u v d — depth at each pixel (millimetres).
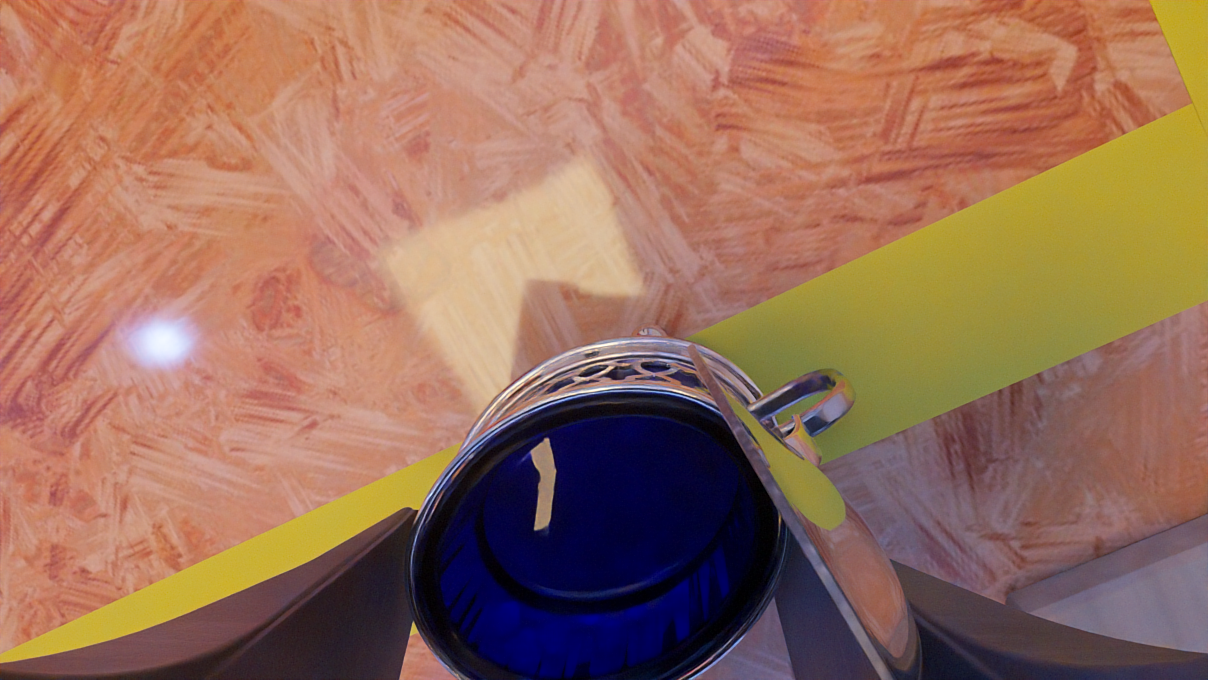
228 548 179
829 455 158
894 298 152
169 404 175
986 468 155
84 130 168
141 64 165
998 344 151
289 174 164
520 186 158
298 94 161
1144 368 149
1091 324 148
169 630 79
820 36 147
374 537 118
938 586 91
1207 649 143
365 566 111
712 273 156
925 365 153
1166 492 151
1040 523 155
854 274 153
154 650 71
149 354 174
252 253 168
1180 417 149
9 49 168
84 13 164
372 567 114
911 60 146
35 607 188
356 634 108
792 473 66
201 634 77
